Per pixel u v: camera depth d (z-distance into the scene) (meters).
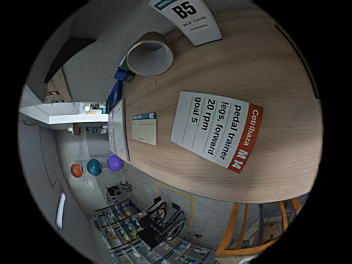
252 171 0.085
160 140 0.209
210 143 0.130
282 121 0.051
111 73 0.330
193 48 0.130
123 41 0.169
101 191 2.130
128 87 0.327
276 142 0.060
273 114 0.062
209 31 0.074
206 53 0.115
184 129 0.160
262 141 0.077
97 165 1.889
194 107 0.144
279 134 0.056
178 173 0.179
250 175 0.086
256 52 0.054
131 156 0.333
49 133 0.756
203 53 0.119
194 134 0.147
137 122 0.274
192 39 0.102
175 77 0.168
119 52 0.215
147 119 0.236
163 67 0.182
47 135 0.652
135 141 0.295
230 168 0.107
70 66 0.136
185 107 0.155
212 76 0.119
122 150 0.368
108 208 2.078
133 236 1.183
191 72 0.143
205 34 0.083
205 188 0.137
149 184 1.713
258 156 0.080
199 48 0.121
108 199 2.228
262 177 0.071
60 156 1.189
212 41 0.098
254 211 0.397
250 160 0.089
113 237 0.823
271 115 0.065
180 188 0.177
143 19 0.100
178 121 0.168
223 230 0.592
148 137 0.237
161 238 0.661
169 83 0.180
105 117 1.619
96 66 0.235
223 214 0.677
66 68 0.127
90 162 1.781
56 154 1.023
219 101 0.115
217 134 0.122
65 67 0.117
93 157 2.208
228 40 0.079
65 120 0.877
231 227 0.166
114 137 0.456
